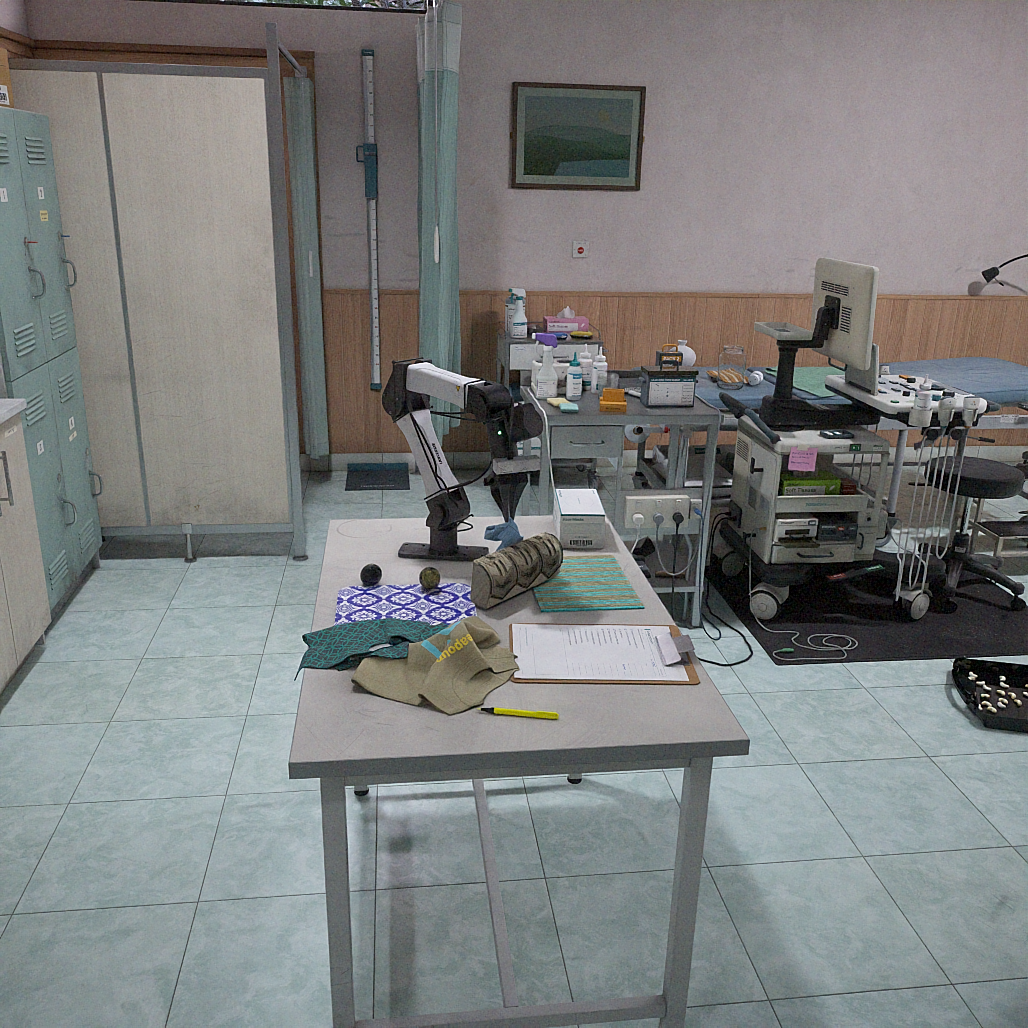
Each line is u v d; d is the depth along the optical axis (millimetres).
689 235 5174
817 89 5006
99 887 2206
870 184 5204
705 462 3371
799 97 5008
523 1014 1669
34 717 2882
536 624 1831
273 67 3471
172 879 2237
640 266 5196
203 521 4003
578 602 1930
